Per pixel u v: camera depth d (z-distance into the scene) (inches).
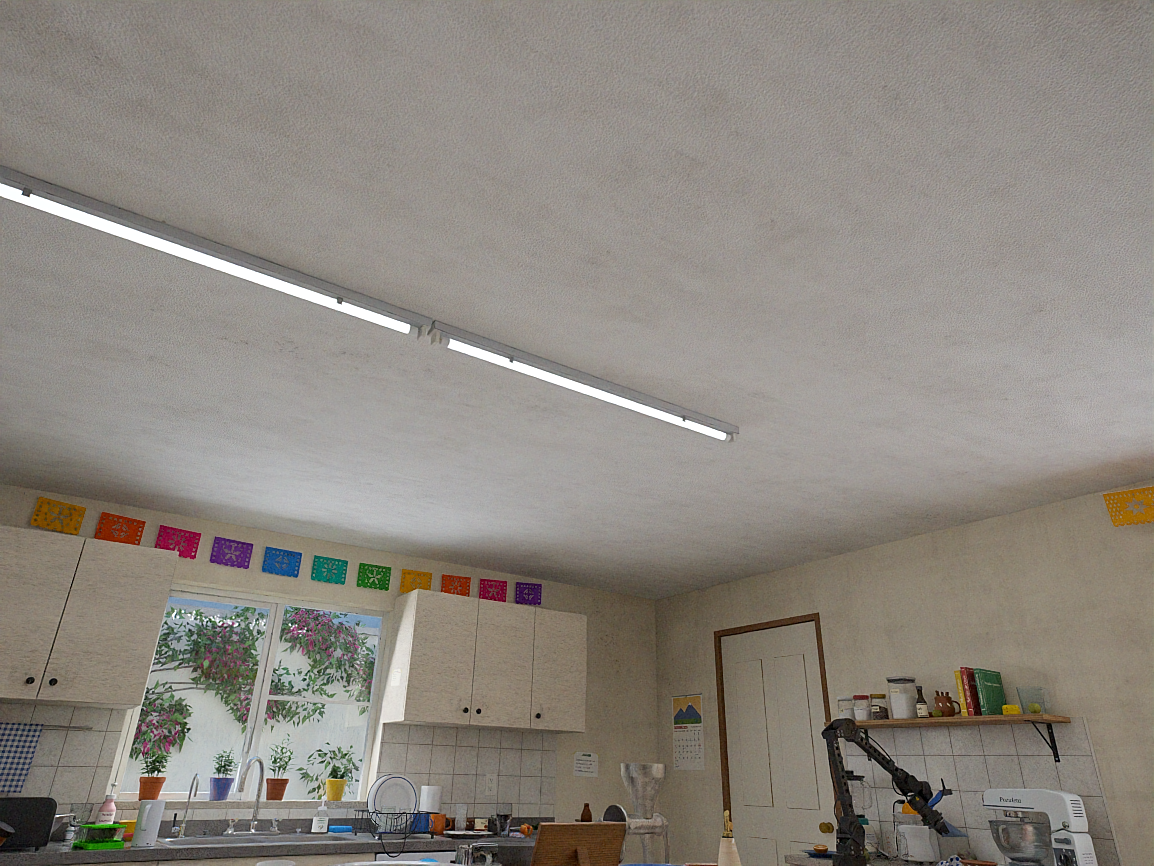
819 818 164.84
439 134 63.98
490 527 164.34
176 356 99.65
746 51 56.08
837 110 60.74
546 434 119.05
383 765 167.70
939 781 145.06
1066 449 119.04
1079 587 133.78
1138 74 57.40
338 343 95.47
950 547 154.63
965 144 63.67
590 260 78.84
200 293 86.34
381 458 129.92
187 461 133.47
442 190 70.04
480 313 88.40
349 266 80.92
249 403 111.78
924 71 57.36
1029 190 68.36
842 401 106.23
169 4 54.10
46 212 74.63
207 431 121.43
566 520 158.51
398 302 86.81
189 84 60.23
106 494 150.59
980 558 149.10
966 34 54.56
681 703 206.21
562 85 59.16
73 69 59.39
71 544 138.08
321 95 60.72
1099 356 93.75
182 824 140.97
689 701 203.92
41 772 135.74
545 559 187.23
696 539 168.40
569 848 65.51
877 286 81.74
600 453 125.43
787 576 187.09
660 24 54.27
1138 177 66.76
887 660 159.84
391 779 156.88
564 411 111.41
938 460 124.33
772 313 86.86
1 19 55.76
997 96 59.30
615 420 113.75
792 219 72.41
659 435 118.27
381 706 173.45
